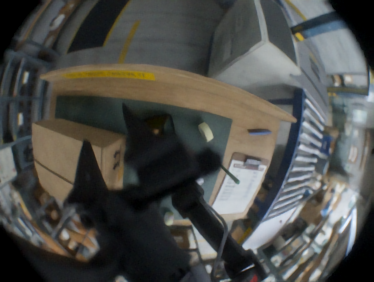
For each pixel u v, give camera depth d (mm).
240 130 389
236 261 157
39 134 146
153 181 51
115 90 302
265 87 663
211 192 424
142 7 785
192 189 256
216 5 886
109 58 930
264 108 326
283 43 266
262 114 390
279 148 1521
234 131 386
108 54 914
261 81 606
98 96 293
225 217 482
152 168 53
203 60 1096
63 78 225
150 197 72
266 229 613
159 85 321
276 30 248
